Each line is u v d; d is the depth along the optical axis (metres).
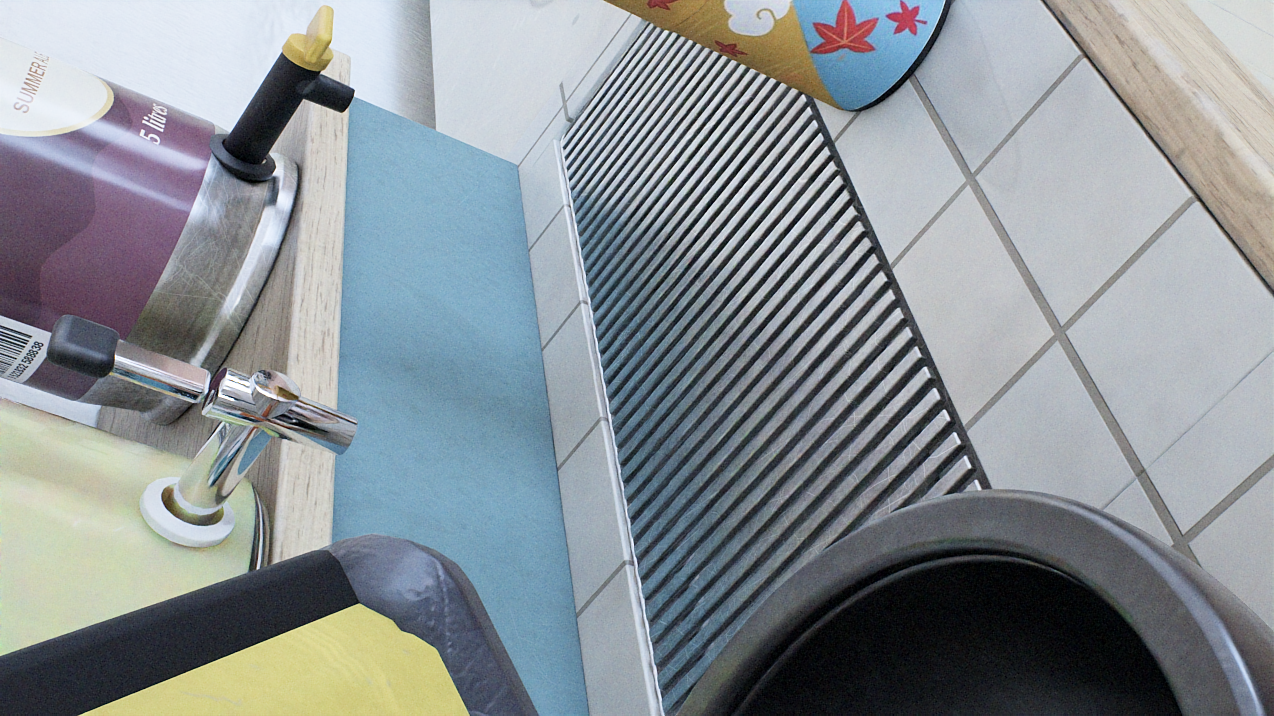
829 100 0.700
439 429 0.780
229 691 0.060
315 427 0.585
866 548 0.404
